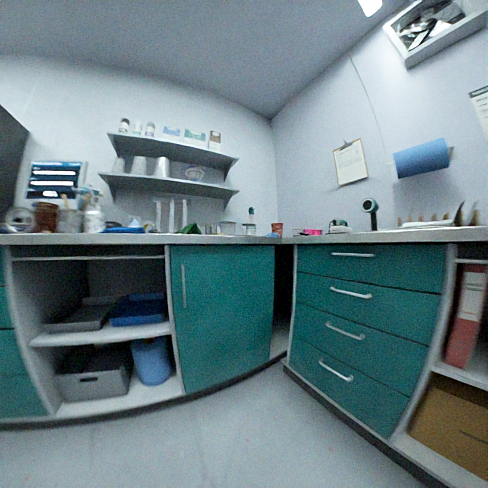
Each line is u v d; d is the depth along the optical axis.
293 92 1.111
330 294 0.514
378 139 0.630
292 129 1.267
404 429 0.217
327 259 0.533
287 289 1.438
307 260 0.623
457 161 0.315
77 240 0.328
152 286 0.949
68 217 0.494
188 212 1.103
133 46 0.588
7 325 0.211
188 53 0.734
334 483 0.179
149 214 0.961
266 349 0.722
